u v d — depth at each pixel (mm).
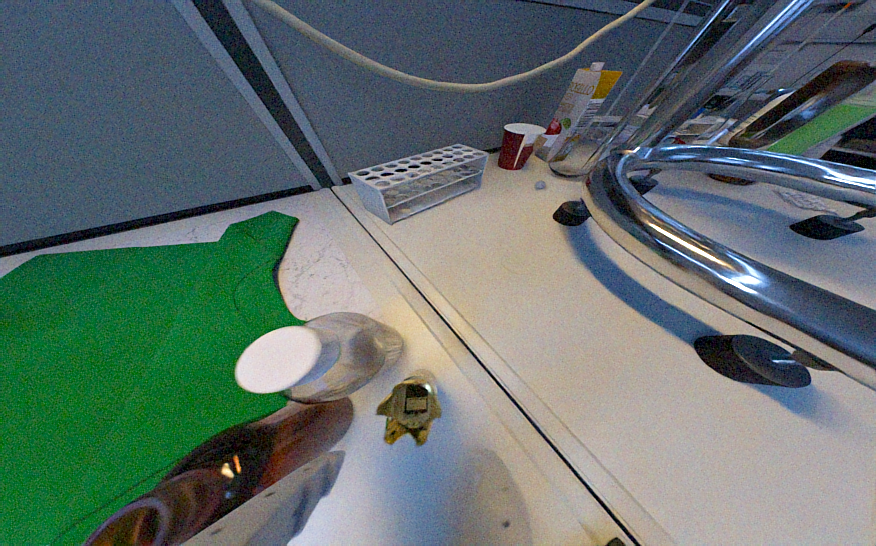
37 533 112
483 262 264
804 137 539
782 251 297
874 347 112
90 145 212
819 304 122
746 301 140
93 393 155
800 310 126
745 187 437
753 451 146
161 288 220
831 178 282
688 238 160
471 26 286
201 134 245
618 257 278
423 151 422
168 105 216
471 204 358
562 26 348
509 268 259
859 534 122
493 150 528
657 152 304
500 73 363
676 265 163
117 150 224
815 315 122
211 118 238
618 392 169
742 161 314
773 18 168
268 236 276
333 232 296
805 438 152
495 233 306
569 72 436
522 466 138
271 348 71
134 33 175
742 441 150
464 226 315
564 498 127
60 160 211
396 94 311
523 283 243
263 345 72
